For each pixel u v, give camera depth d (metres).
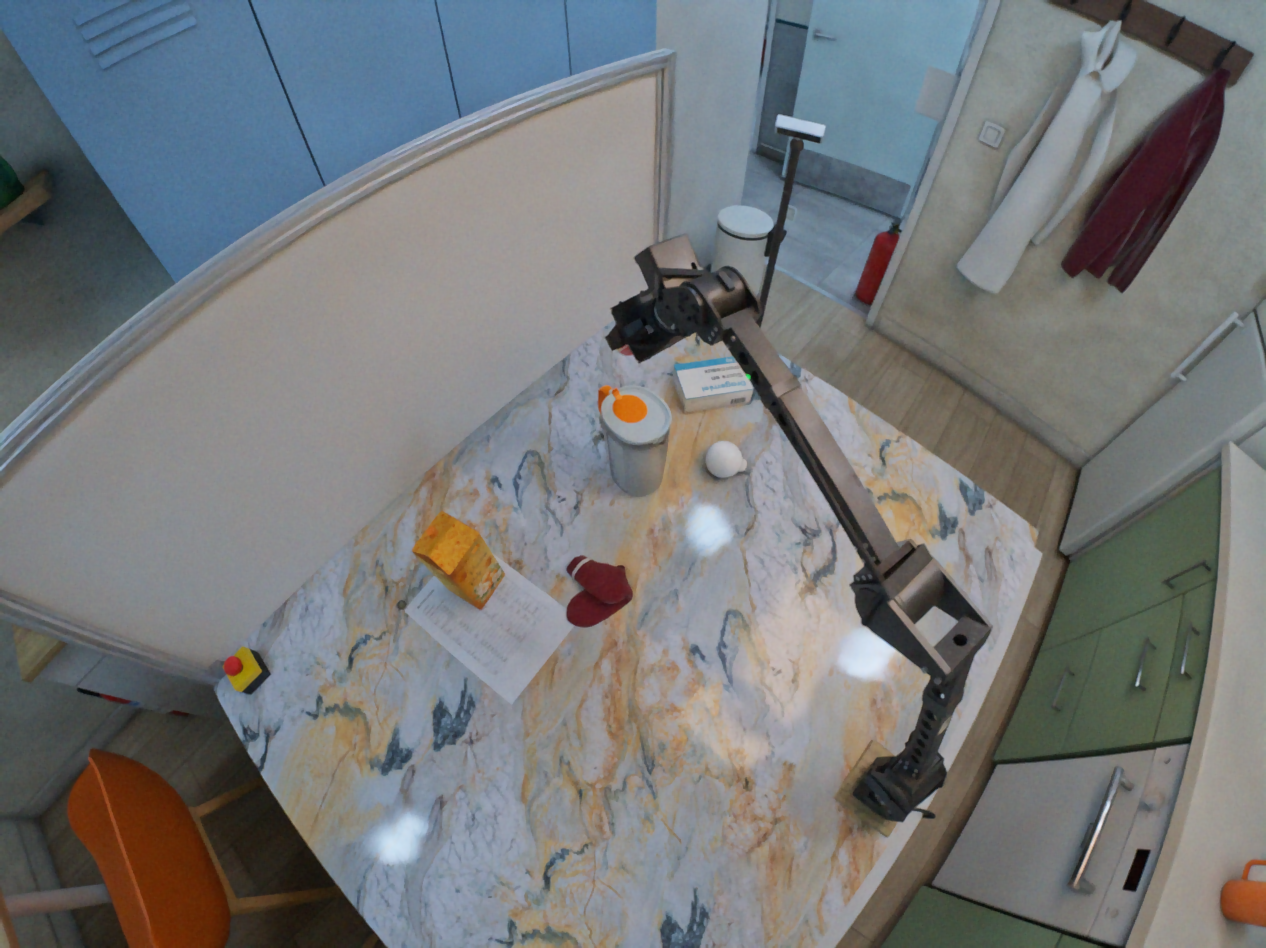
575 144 0.882
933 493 1.083
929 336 2.180
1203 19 0.691
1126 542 1.303
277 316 0.645
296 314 0.670
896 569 0.476
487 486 1.117
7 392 0.729
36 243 0.650
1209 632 0.755
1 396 0.720
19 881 0.933
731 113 1.915
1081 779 0.889
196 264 0.630
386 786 0.795
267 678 0.889
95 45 0.348
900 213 2.922
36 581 0.492
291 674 0.896
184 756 1.387
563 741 0.846
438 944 0.652
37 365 0.765
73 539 0.523
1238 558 0.763
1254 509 0.824
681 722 0.861
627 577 1.006
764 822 0.762
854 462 1.130
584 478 1.123
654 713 0.870
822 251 2.726
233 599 0.850
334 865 0.712
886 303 2.241
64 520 0.501
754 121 3.760
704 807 0.781
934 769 0.608
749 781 0.801
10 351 0.700
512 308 1.048
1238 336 1.048
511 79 0.853
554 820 0.774
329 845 0.731
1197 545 0.940
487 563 0.914
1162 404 1.401
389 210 0.689
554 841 0.755
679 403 1.223
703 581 0.998
